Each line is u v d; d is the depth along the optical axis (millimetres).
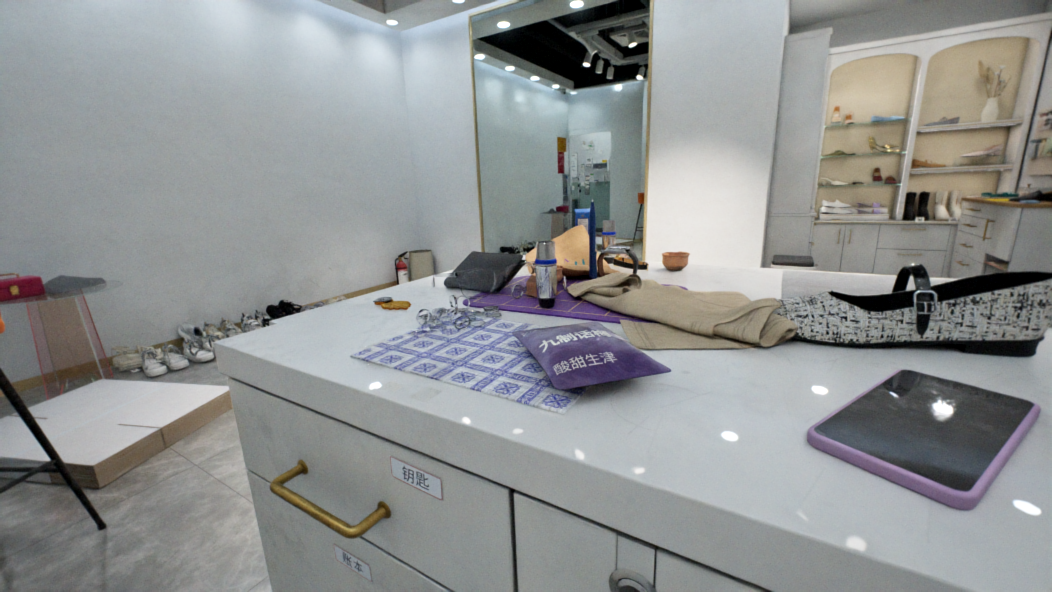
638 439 282
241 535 1383
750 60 3085
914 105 3982
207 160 3243
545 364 356
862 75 4291
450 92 4510
